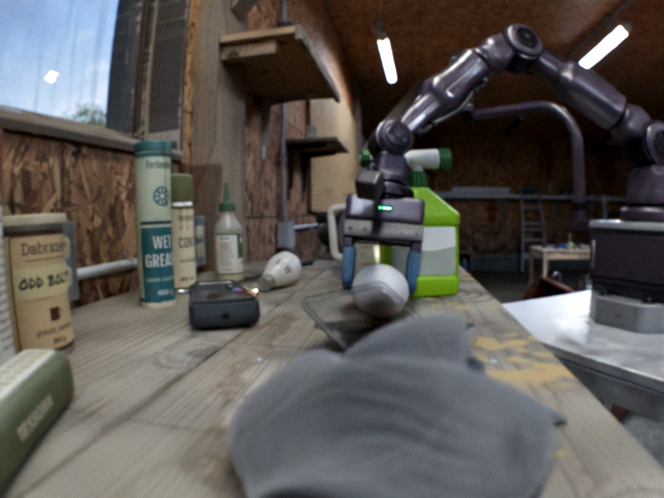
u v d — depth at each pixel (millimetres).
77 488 166
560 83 633
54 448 198
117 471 188
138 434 231
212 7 962
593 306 715
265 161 1587
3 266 260
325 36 2824
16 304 321
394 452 125
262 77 1283
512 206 8178
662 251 588
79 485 169
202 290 549
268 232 1632
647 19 2432
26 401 189
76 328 469
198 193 1010
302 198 2177
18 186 468
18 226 319
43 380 218
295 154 2042
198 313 466
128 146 716
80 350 385
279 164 1773
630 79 3881
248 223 1415
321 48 2680
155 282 595
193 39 957
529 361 351
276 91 1453
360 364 149
